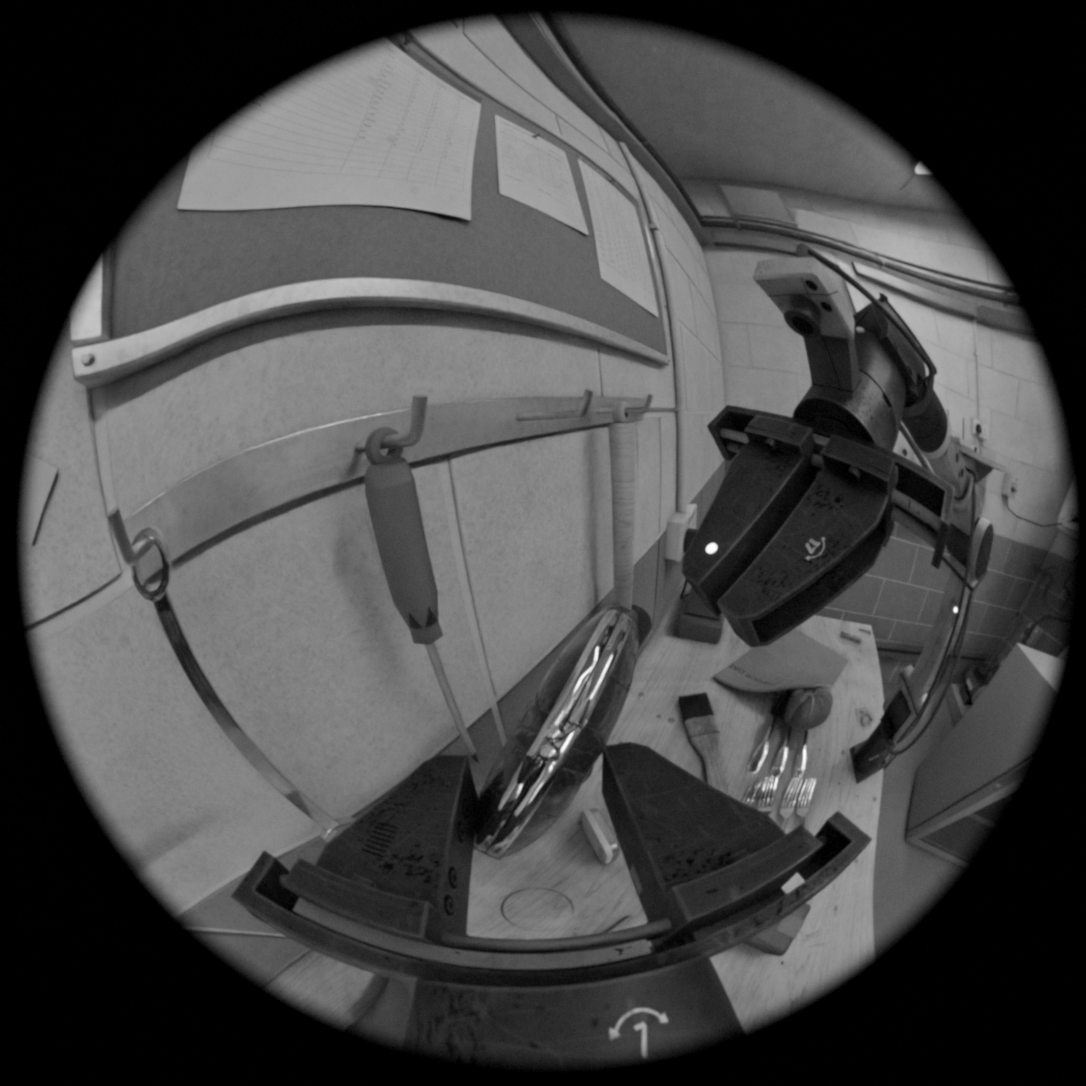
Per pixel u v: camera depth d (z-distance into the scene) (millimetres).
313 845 111
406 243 126
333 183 51
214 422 82
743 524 113
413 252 133
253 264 52
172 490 63
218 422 84
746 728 427
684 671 585
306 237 69
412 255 133
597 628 107
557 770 76
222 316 53
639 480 492
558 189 206
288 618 134
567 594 365
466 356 202
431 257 144
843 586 86
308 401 126
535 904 200
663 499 613
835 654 504
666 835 55
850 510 80
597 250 289
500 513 259
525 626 310
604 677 93
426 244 137
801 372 1047
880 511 68
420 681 215
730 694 506
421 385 180
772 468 117
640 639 422
